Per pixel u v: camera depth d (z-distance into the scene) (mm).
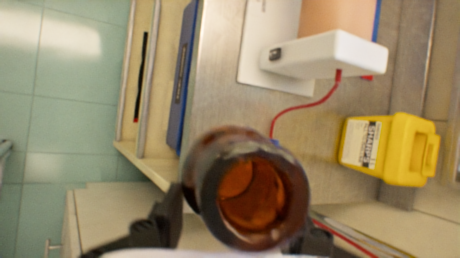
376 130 518
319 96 552
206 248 650
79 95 1043
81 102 1048
